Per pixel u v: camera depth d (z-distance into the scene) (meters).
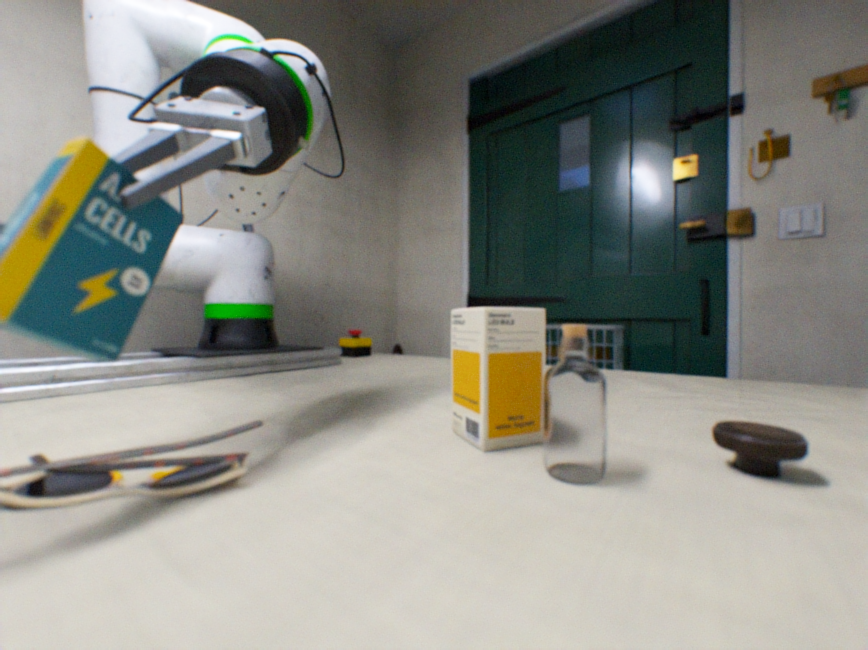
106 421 0.381
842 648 0.116
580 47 1.343
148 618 0.128
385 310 1.821
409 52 1.821
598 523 0.189
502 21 1.510
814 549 0.167
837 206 0.938
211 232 0.740
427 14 1.657
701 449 0.298
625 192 1.256
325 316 1.544
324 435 0.335
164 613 0.130
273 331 0.812
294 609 0.132
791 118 0.989
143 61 0.646
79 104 0.949
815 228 0.956
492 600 0.136
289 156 0.362
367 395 0.517
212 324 0.741
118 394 0.523
